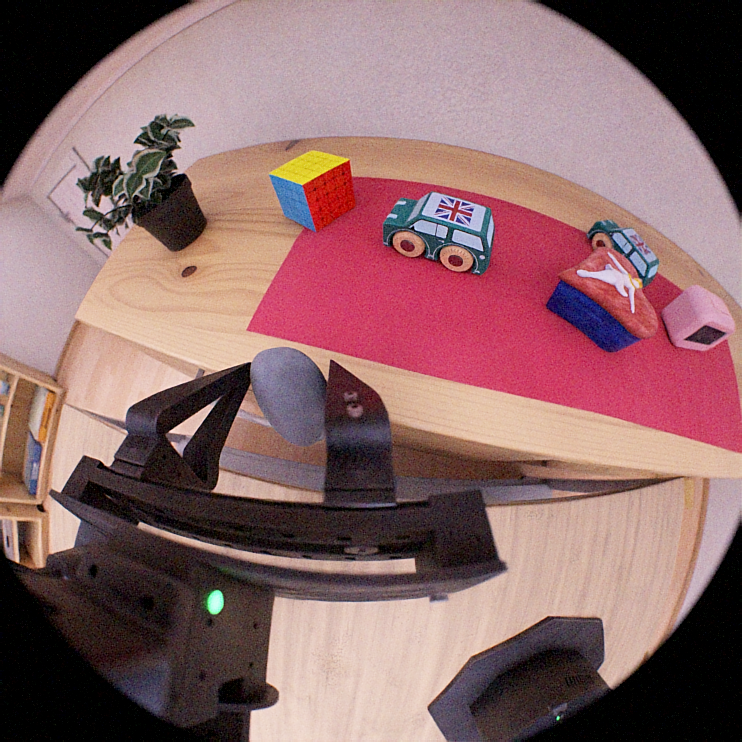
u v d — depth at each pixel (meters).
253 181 0.312
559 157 0.258
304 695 0.116
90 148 0.297
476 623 0.141
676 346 0.168
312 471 0.520
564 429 0.162
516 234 0.231
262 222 0.266
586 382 0.171
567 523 0.164
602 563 0.139
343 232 0.244
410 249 0.212
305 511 0.058
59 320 0.858
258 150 0.365
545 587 0.144
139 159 0.112
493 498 0.467
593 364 0.175
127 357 0.857
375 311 0.207
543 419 0.166
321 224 0.242
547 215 0.245
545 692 0.060
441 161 0.294
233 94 0.266
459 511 0.057
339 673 0.129
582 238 0.229
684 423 0.138
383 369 0.190
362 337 0.200
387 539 0.057
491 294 0.205
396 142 0.325
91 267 1.001
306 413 0.133
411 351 0.193
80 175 0.382
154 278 0.258
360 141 0.334
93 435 0.228
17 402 0.585
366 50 0.189
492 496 0.469
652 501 0.148
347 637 0.147
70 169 0.340
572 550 0.153
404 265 0.222
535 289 0.205
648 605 0.094
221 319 0.220
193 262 0.256
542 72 0.142
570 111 0.176
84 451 0.221
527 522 0.171
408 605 0.156
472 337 0.193
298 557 0.073
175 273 0.254
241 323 0.216
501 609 0.143
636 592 0.110
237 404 0.130
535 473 0.601
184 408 0.087
